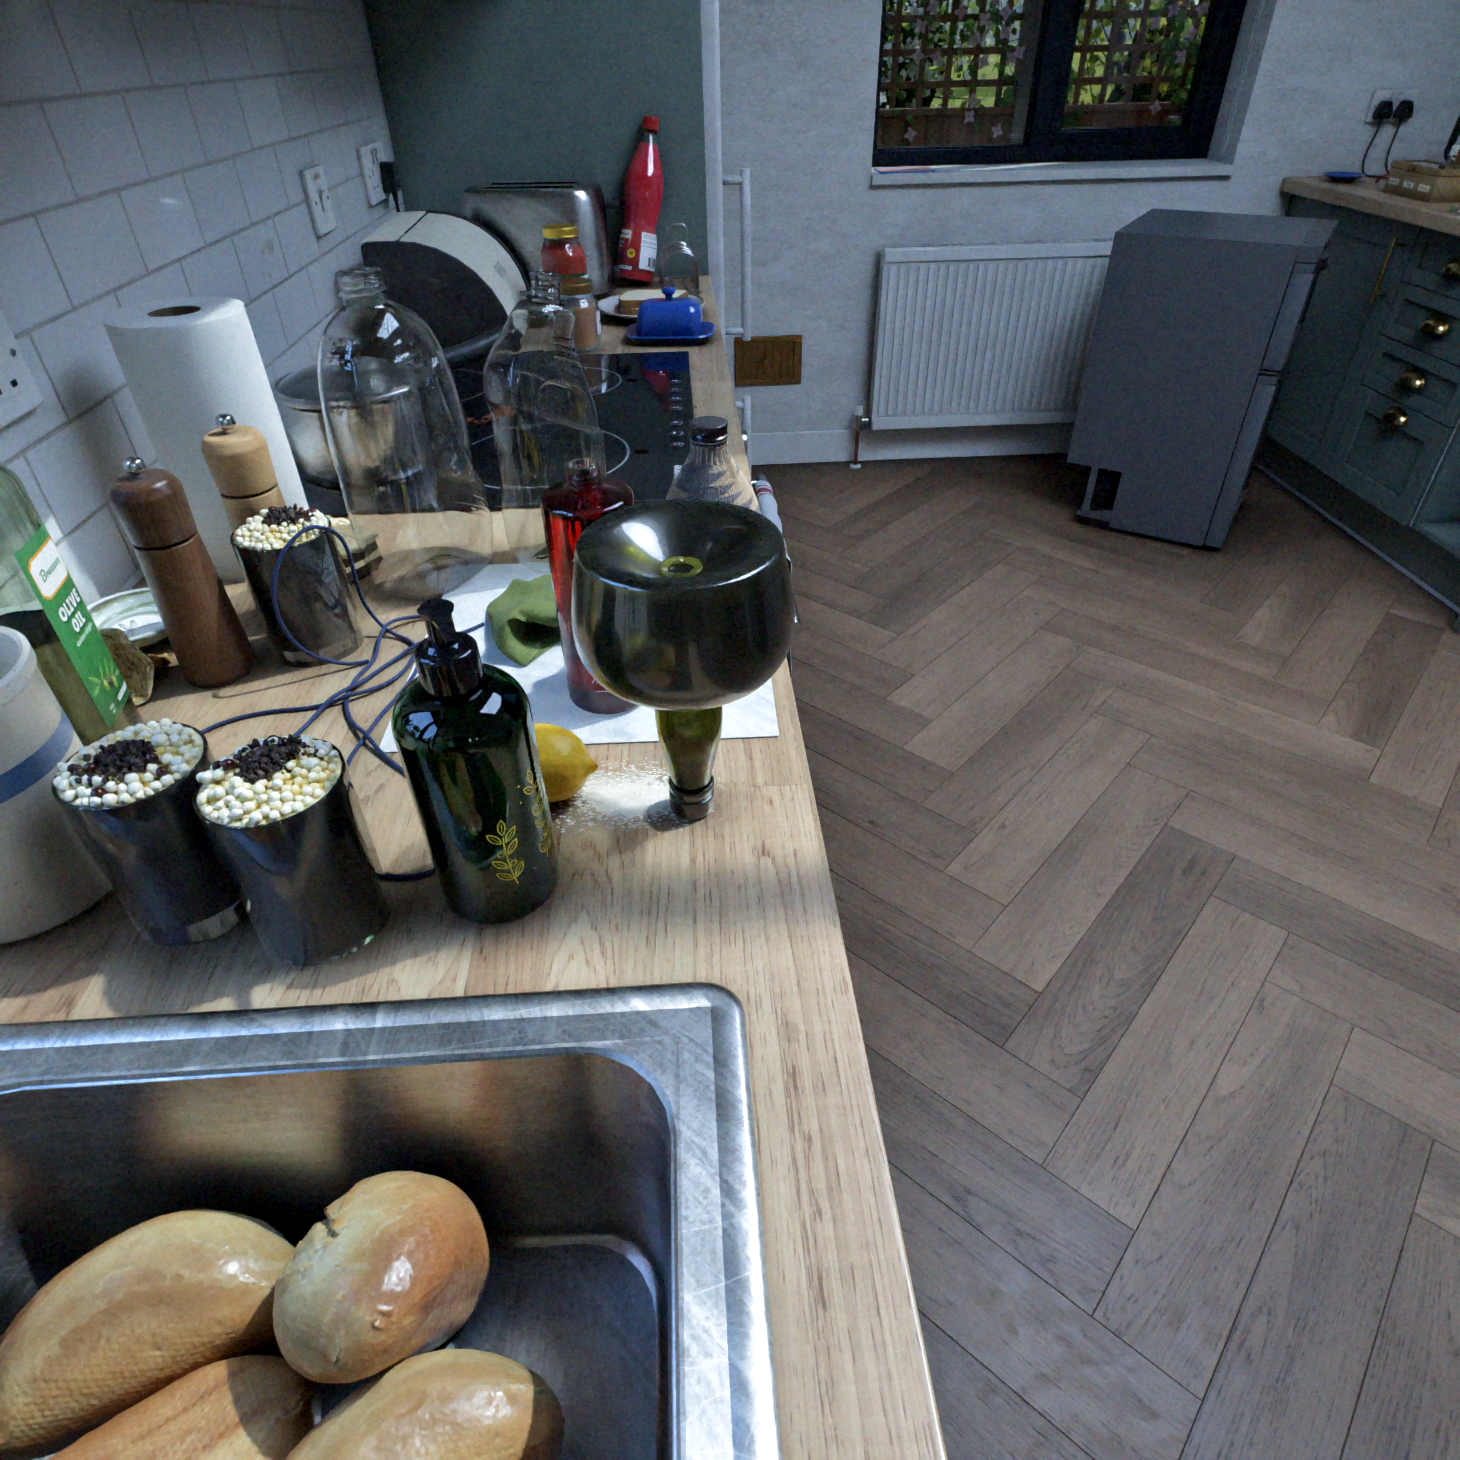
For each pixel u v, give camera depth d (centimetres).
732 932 52.8
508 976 50.6
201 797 46.3
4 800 48.8
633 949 52.0
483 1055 46.6
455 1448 40.7
